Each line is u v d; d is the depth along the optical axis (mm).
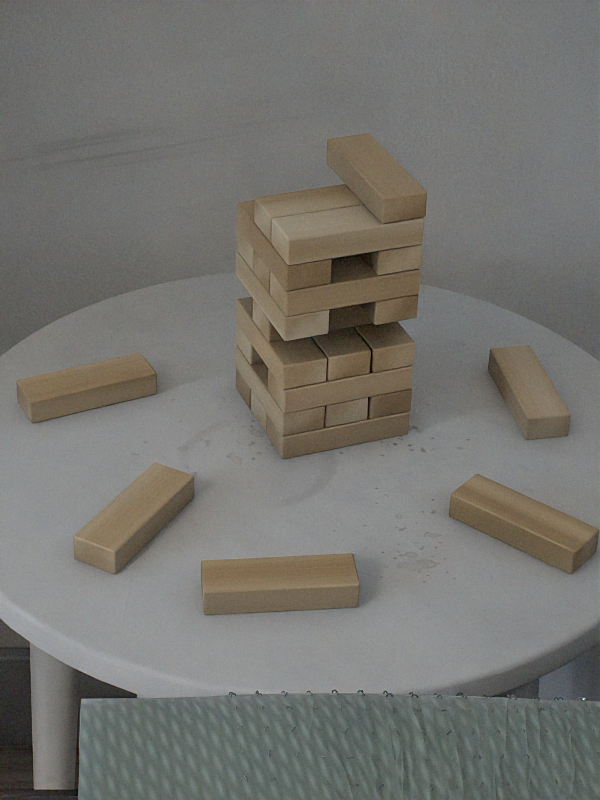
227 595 861
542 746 630
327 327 942
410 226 926
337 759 618
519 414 1006
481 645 854
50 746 1186
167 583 886
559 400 1007
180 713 637
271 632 858
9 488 948
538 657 852
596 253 1269
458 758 623
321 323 939
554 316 1297
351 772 615
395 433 997
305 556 883
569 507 948
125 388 1015
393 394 982
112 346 1070
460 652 850
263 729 627
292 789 609
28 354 1060
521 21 1174
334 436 982
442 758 623
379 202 918
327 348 961
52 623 859
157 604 873
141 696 881
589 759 626
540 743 631
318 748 620
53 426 998
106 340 1075
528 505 924
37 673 1152
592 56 1188
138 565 897
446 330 1096
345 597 870
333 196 945
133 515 907
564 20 1174
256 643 851
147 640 851
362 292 937
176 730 630
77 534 893
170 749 623
